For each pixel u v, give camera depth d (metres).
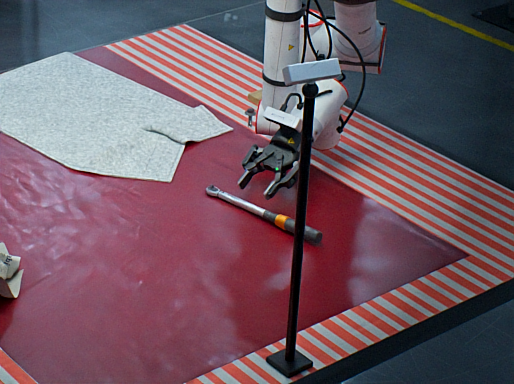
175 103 3.392
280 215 2.857
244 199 2.972
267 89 3.082
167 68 3.595
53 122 3.291
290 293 2.376
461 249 2.797
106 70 3.567
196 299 2.622
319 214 2.917
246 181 2.970
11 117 3.313
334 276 2.700
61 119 3.306
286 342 2.418
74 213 2.911
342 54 3.234
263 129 3.124
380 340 2.512
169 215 2.907
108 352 2.467
